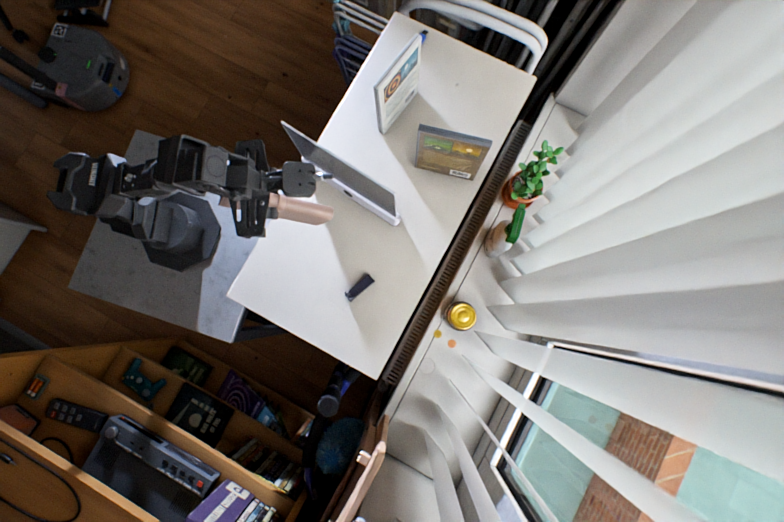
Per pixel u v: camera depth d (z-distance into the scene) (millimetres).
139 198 1108
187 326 1063
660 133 639
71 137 1947
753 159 383
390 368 1310
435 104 943
